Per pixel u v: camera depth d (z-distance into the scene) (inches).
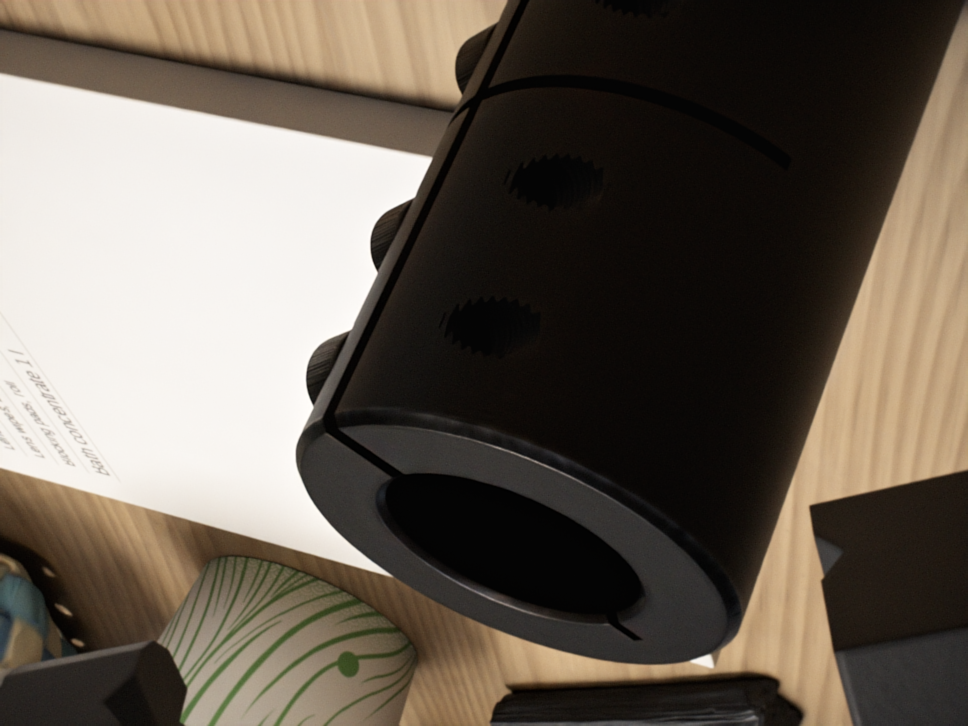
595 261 7.36
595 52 7.85
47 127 12.40
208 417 15.16
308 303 12.99
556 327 7.24
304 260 12.53
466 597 8.35
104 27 11.83
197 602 18.26
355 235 12.02
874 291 11.01
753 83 7.75
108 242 13.38
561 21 8.04
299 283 12.81
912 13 8.28
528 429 7.06
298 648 17.69
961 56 9.22
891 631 4.46
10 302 14.81
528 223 7.49
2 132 12.68
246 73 11.64
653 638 7.94
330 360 7.90
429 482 8.22
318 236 12.21
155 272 13.48
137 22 11.64
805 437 7.87
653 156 7.56
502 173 7.69
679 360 7.27
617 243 7.39
